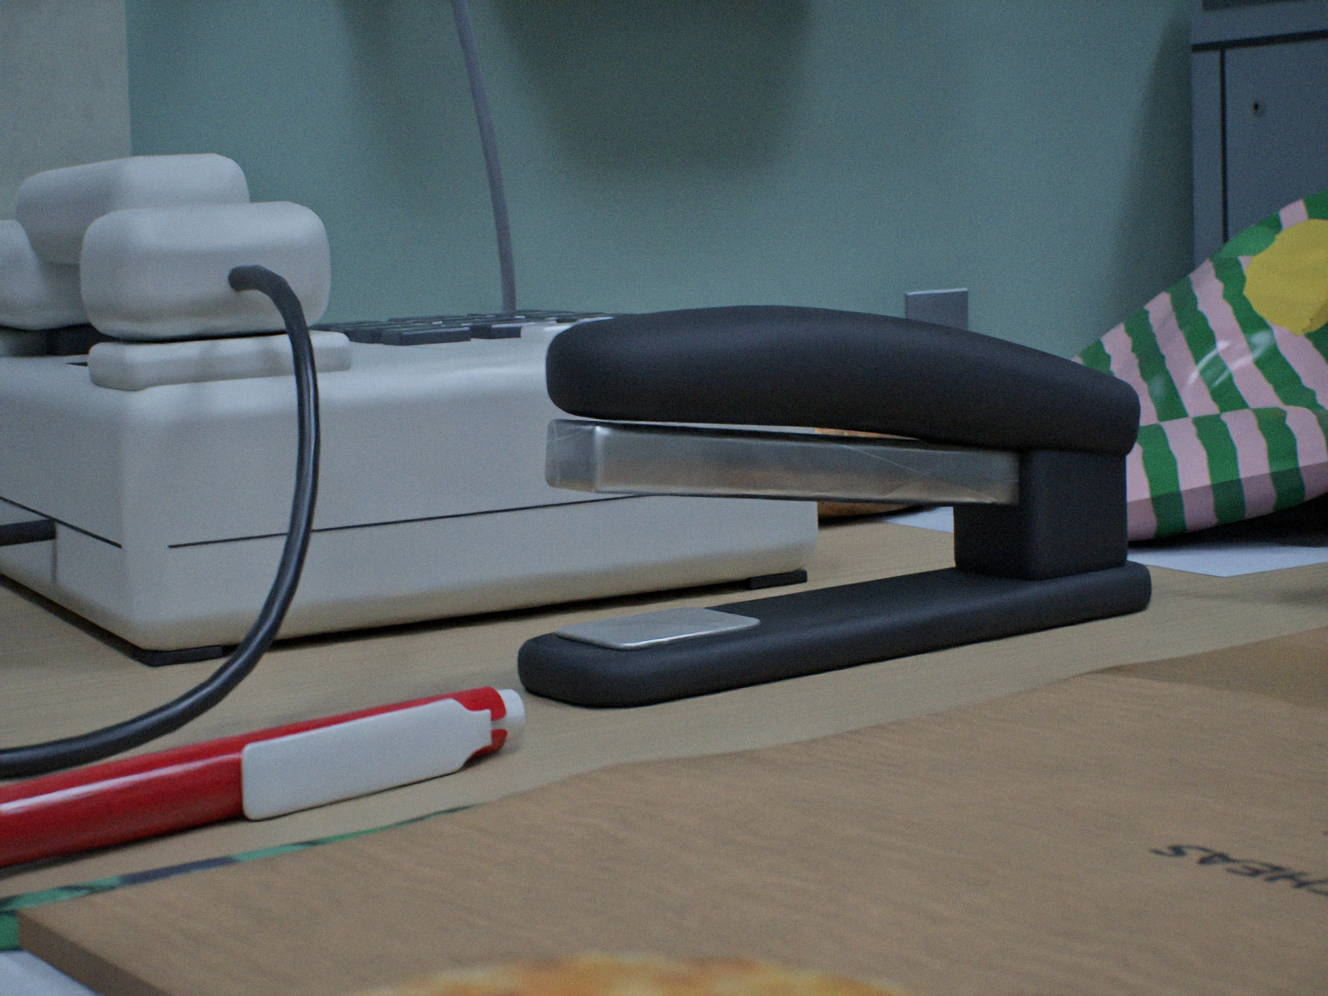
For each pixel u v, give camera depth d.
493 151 0.724
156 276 0.507
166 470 0.503
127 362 0.504
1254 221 0.966
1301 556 0.583
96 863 0.352
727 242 0.894
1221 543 0.610
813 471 0.476
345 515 0.522
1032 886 0.284
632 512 0.554
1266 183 0.959
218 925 0.297
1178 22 1.000
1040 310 0.971
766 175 0.900
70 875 0.346
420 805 0.379
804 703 0.442
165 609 0.506
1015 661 0.472
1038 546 0.507
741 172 0.895
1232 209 0.977
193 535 0.507
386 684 0.479
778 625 0.470
